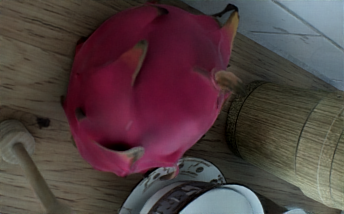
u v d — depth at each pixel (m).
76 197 0.249
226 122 0.309
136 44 0.162
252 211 0.248
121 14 0.191
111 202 0.264
